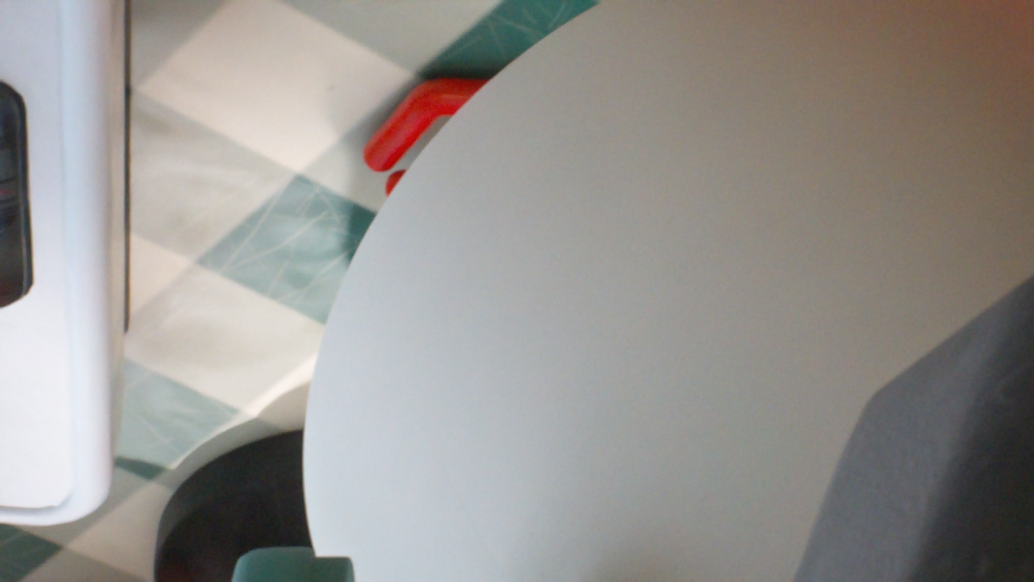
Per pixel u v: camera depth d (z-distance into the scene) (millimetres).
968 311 234
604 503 246
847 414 230
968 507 77
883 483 87
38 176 565
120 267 619
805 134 267
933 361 88
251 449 716
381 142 607
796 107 271
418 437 282
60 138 555
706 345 248
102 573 775
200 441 719
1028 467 76
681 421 244
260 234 647
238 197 636
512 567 256
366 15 585
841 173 259
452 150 301
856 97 270
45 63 537
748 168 265
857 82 273
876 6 289
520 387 266
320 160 624
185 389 700
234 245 651
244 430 714
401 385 289
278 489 706
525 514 257
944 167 255
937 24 285
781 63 280
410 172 306
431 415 280
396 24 587
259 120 614
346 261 654
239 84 604
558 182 282
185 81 604
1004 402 78
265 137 618
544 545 252
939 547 77
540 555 252
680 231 263
